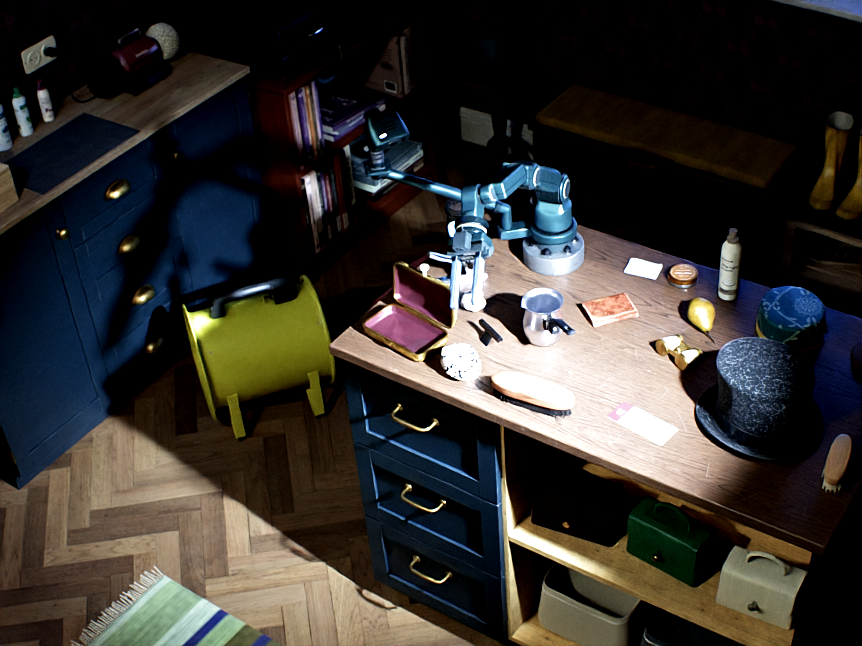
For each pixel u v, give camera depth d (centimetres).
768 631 262.2
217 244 421.9
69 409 386.6
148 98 391.1
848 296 429.9
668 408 260.6
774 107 433.9
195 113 391.1
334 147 444.1
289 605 341.4
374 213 477.2
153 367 413.1
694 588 273.9
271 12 412.6
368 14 451.6
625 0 447.0
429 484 295.5
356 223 470.0
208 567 354.3
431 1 502.4
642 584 276.3
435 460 289.7
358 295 451.4
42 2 379.2
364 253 471.8
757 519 234.0
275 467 385.1
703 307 277.1
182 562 356.4
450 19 501.8
